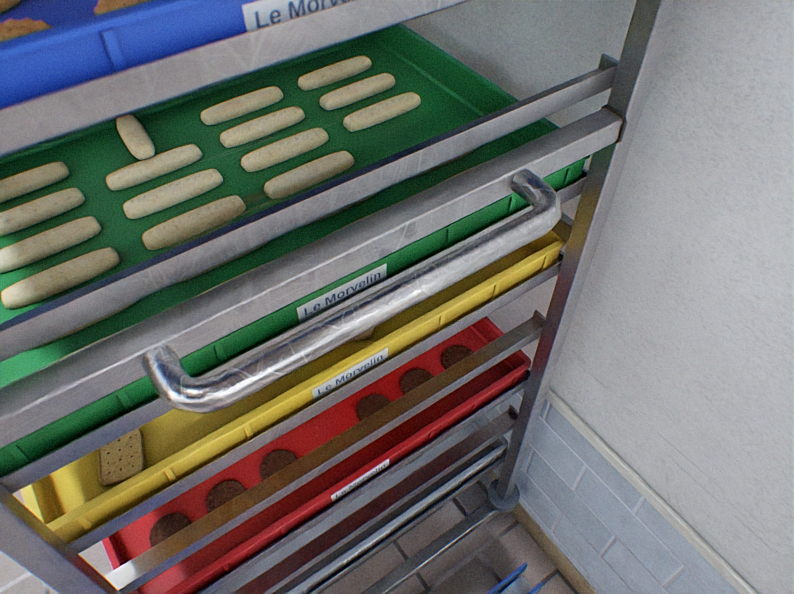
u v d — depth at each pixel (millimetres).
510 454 1095
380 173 463
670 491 882
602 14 628
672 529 907
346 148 710
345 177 487
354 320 421
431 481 970
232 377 389
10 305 549
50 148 709
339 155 679
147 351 402
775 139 538
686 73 581
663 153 642
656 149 647
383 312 430
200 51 324
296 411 624
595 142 567
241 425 575
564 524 1191
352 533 910
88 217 615
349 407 920
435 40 874
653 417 842
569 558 1239
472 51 819
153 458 596
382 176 467
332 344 416
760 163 560
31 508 522
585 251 704
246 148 709
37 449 448
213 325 423
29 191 656
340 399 641
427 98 778
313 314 539
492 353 838
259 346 508
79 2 395
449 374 816
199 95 780
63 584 512
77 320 385
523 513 1325
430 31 874
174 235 602
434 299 728
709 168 605
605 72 551
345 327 418
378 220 480
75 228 603
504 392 945
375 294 434
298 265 449
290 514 775
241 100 750
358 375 651
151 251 601
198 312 420
